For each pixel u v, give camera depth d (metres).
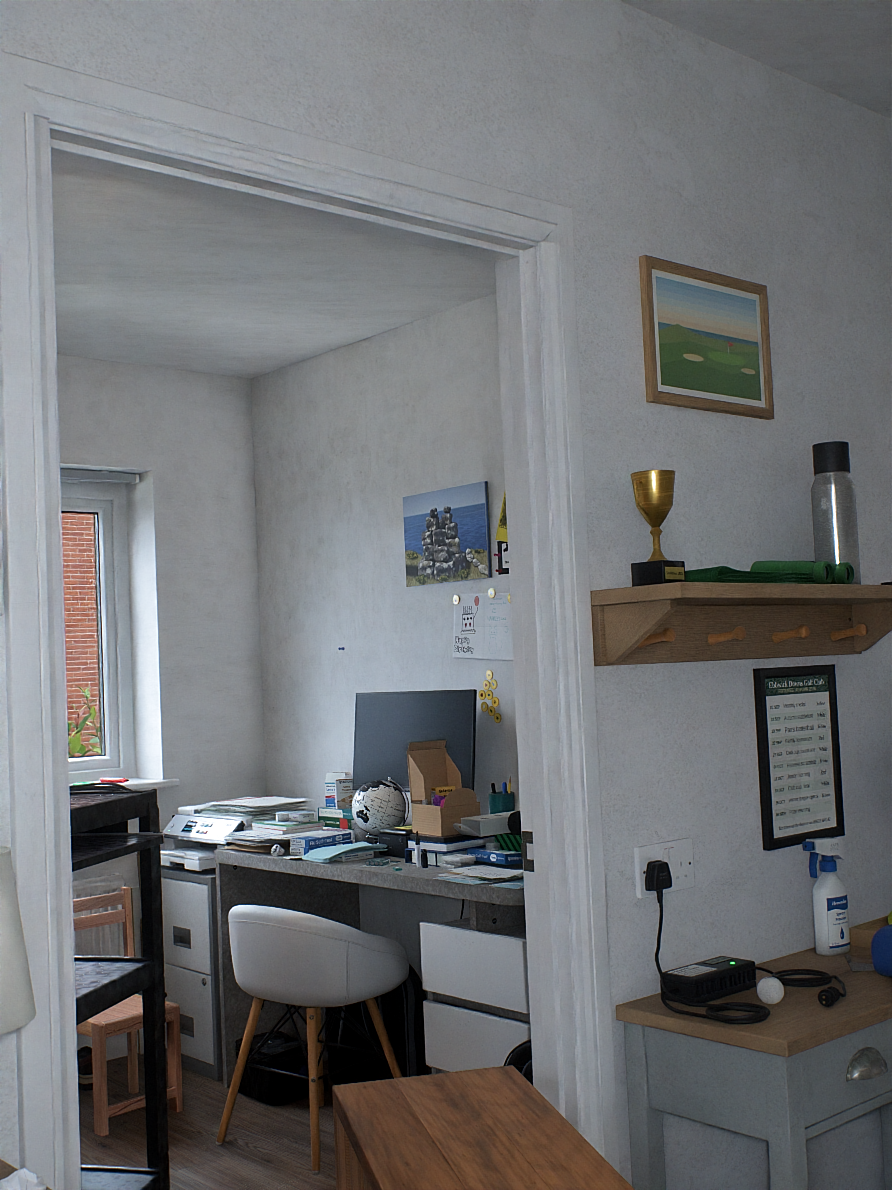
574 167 2.298
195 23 1.818
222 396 5.217
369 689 4.732
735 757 2.474
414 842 3.866
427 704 4.282
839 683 2.712
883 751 2.800
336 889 4.648
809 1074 2.005
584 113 2.324
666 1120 2.282
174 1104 4.114
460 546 4.345
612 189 2.359
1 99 1.613
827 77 2.766
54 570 1.622
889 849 2.789
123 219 3.426
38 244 1.633
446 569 4.397
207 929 4.455
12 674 1.573
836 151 2.842
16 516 1.589
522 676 2.244
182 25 1.804
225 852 4.320
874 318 2.895
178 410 5.085
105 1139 3.889
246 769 5.171
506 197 2.164
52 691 1.606
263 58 1.887
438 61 2.107
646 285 2.379
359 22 2.007
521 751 2.245
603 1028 2.177
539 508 2.215
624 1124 2.215
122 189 3.218
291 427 5.096
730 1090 2.043
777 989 2.137
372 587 4.721
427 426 4.498
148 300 4.162
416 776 3.943
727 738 2.463
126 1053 4.749
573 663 2.192
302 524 5.041
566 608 2.195
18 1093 1.555
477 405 4.312
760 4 2.443
